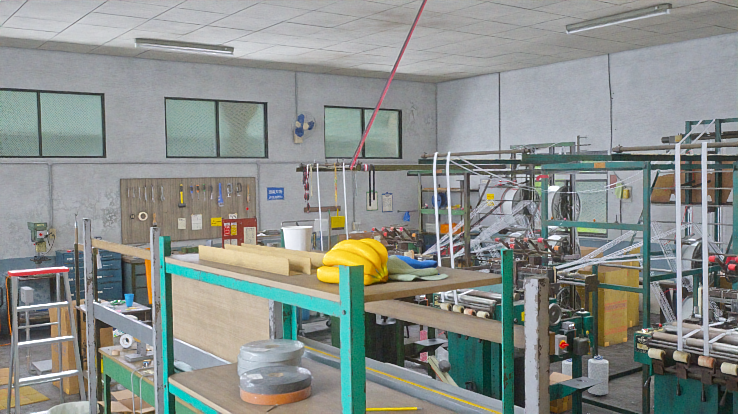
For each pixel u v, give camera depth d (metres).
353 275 1.382
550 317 4.896
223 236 8.178
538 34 8.597
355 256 1.532
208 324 3.089
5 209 8.876
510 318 1.642
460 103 12.451
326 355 2.493
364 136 5.747
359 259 1.527
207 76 10.372
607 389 6.015
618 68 9.933
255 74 10.819
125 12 7.145
